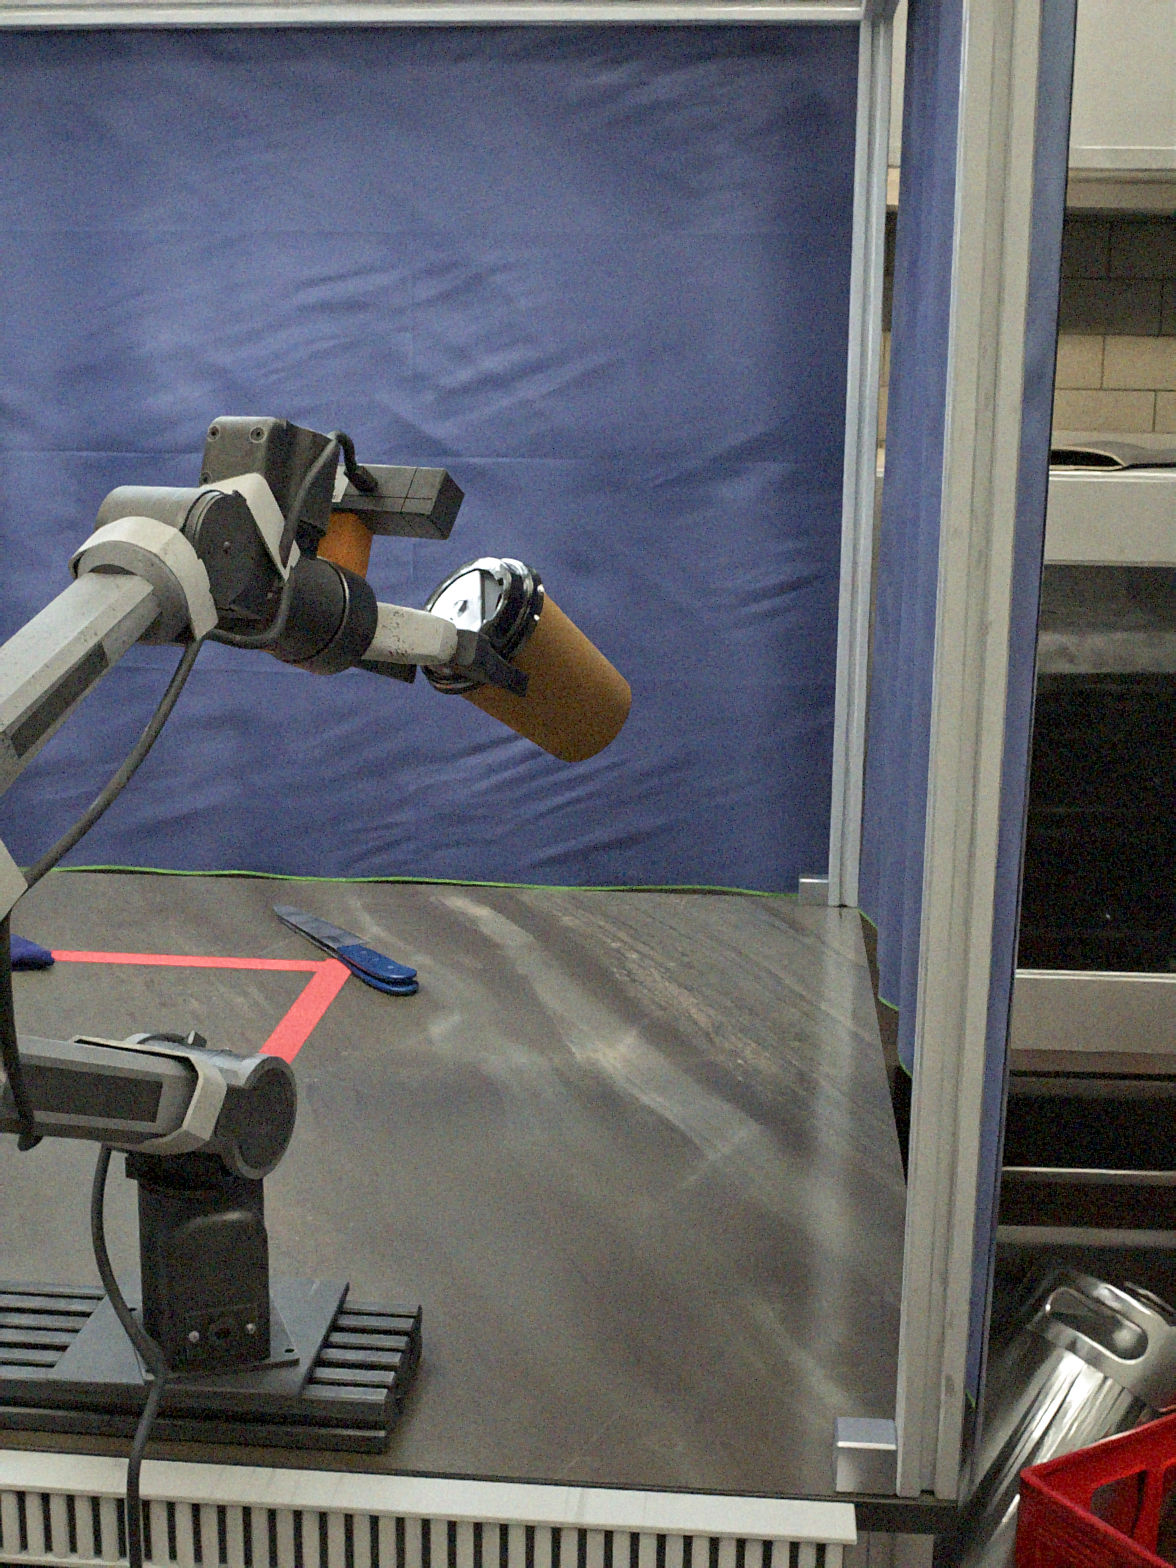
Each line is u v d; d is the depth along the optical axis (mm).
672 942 1899
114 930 1915
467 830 2095
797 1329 1127
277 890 2071
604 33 1928
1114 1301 2196
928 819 908
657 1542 942
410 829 2109
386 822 2107
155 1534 963
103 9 1927
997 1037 1005
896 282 1874
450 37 1939
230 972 1786
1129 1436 2112
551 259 1971
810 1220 1275
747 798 2063
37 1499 965
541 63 1935
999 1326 2296
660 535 2026
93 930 1914
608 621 2041
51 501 2071
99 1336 1031
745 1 1872
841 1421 975
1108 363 2747
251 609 976
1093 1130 2569
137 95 1971
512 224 1967
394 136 1967
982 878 891
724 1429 1018
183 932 1911
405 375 2014
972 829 892
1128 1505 2152
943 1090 919
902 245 1850
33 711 835
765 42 1906
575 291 1977
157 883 2093
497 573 1200
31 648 861
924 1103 914
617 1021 1665
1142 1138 2543
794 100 1917
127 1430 1000
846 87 1918
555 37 1930
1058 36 901
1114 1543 1926
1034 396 943
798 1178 1342
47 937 1888
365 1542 953
